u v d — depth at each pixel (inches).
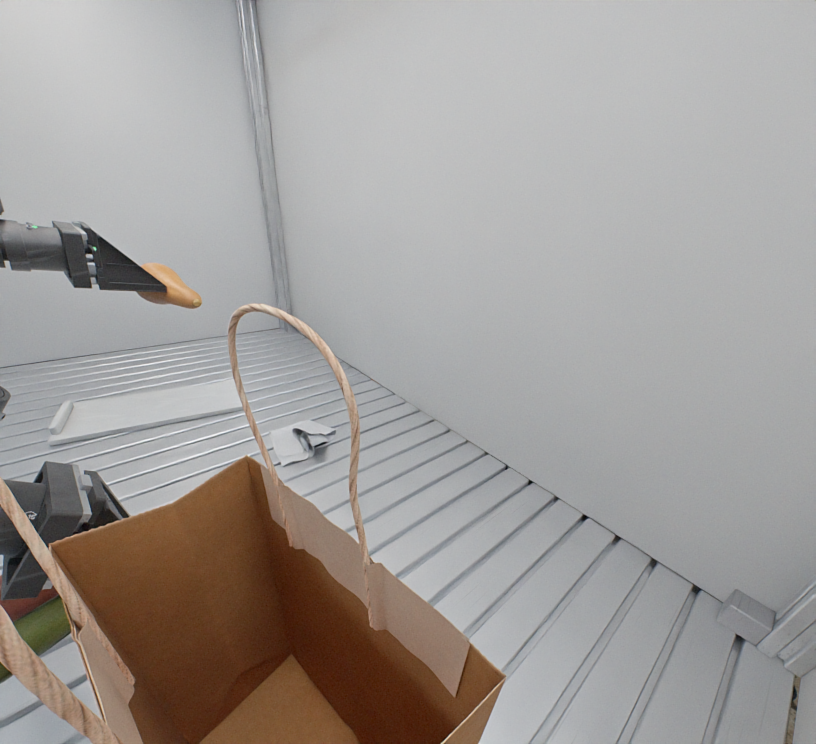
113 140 34.68
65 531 10.26
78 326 38.73
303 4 30.37
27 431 27.10
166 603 8.83
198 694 11.05
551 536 21.30
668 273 16.03
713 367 15.74
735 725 13.64
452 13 20.39
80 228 18.98
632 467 19.80
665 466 18.45
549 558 19.89
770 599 16.55
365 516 21.74
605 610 17.40
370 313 35.98
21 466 23.66
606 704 13.97
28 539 4.82
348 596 8.58
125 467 24.23
